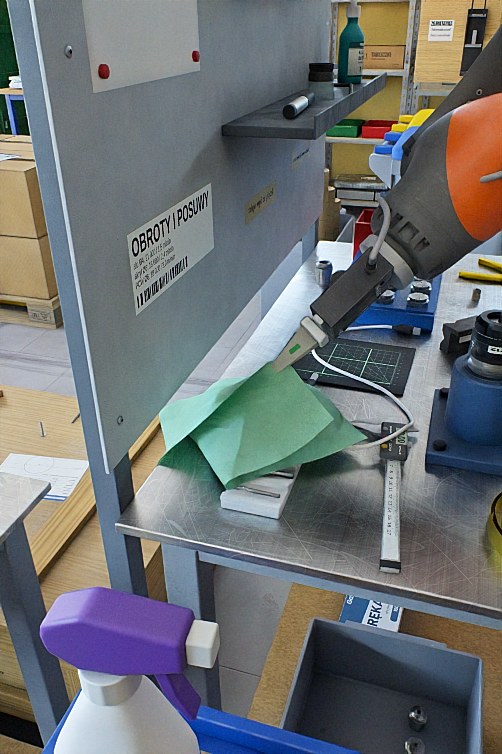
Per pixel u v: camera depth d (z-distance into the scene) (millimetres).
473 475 666
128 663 335
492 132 606
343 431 705
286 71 930
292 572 614
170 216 623
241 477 641
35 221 2841
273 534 594
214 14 657
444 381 835
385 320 975
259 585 1696
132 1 501
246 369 869
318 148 1200
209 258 741
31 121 450
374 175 4799
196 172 670
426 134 665
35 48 424
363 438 690
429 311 956
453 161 619
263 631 1570
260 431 670
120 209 530
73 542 1302
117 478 603
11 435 1634
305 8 980
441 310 1032
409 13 3965
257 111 810
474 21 3428
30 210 2810
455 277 1158
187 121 631
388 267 630
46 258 2952
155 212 592
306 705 1185
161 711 378
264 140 877
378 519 610
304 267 1211
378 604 1309
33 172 2780
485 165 608
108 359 546
